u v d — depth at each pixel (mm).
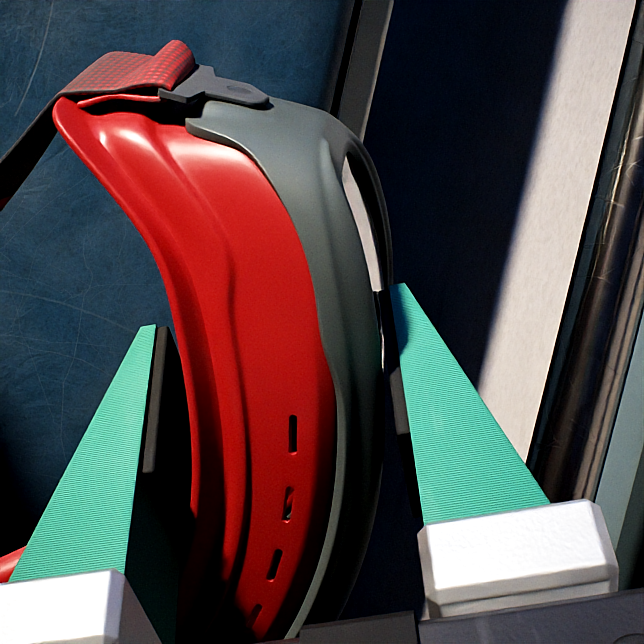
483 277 602
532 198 561
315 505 158
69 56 354
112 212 367
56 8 350
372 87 468
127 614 127
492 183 613
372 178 178
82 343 372
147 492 149
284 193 141
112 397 158
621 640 101
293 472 155
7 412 368
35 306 365
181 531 156
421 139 739
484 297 596
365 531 163
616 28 507
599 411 283
